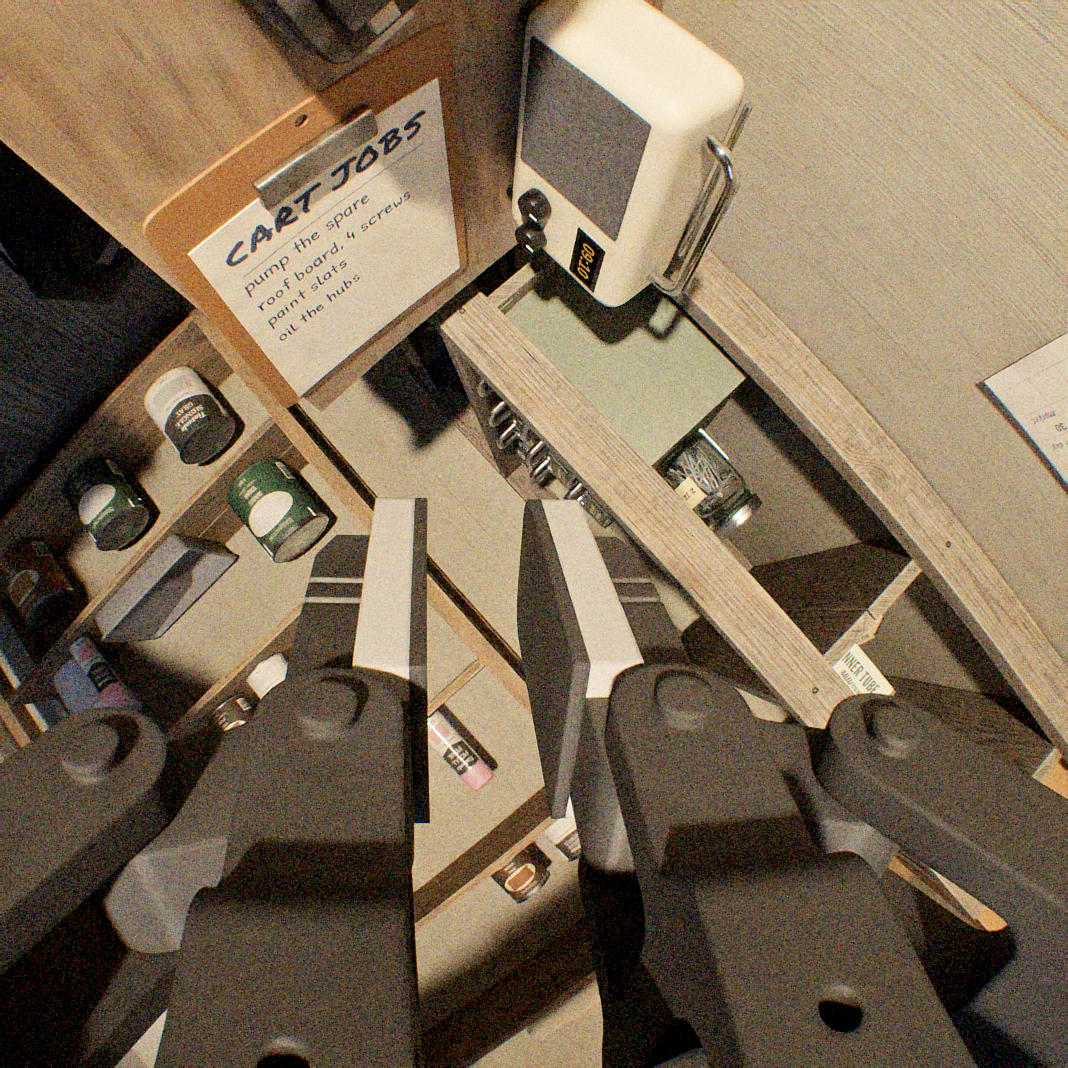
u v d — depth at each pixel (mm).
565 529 86
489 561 1789
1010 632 729
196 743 56
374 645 64
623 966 55
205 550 1595
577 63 396
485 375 789
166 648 1800
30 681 1479
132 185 316
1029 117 339
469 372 950
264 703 54
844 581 950
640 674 62
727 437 1221
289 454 1699
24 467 1600
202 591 1774
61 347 1408
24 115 240
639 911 60
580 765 68
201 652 1795
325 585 79
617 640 67
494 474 1811
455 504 1807
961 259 475
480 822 1720
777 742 62
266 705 54
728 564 753
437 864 1712
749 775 51
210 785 52
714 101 386
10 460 1534
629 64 382
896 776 51
